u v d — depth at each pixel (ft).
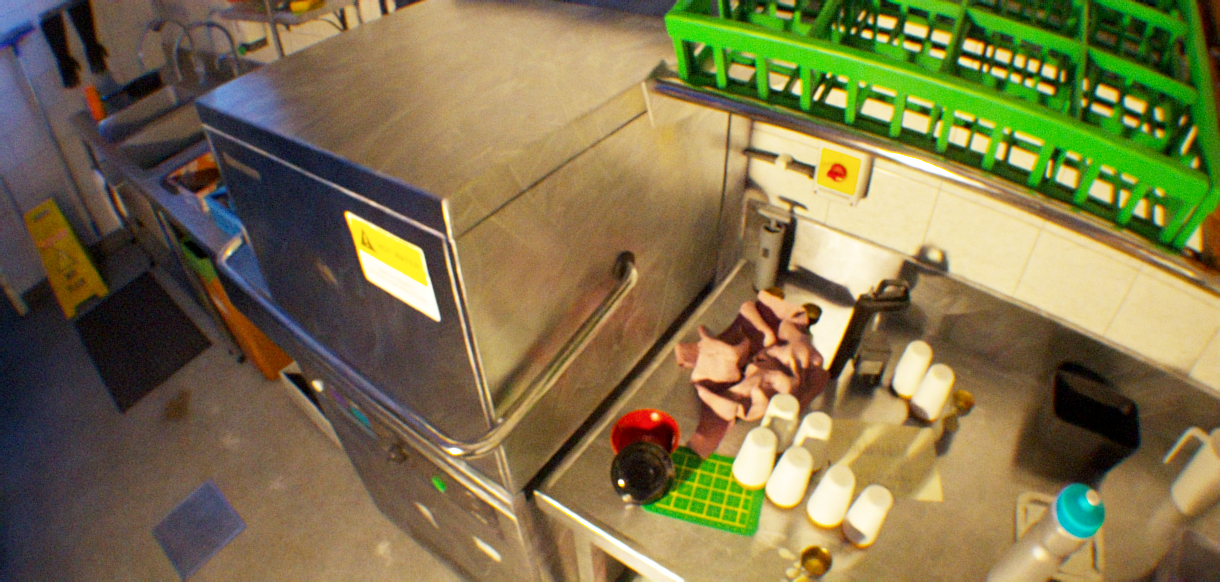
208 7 7.697
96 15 8.426
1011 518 2.689
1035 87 1.552
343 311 3.087
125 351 8.189
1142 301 2.687
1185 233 1.142
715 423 3.321
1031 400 3.250
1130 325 2.802
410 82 2.735
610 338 3.253
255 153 2.731
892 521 2.781
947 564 2.562
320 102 2.655
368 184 2.158
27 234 8.727
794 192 3.905
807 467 2.702
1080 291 2.942
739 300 4.078
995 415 3.200
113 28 8.818
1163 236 1.196
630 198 2.876
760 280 4.033
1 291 9.743
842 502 2.651
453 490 3.493
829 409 3.349
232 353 8.082
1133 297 2.718
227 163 3.097
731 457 3.146
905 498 2.868
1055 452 2.926
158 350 8.200
